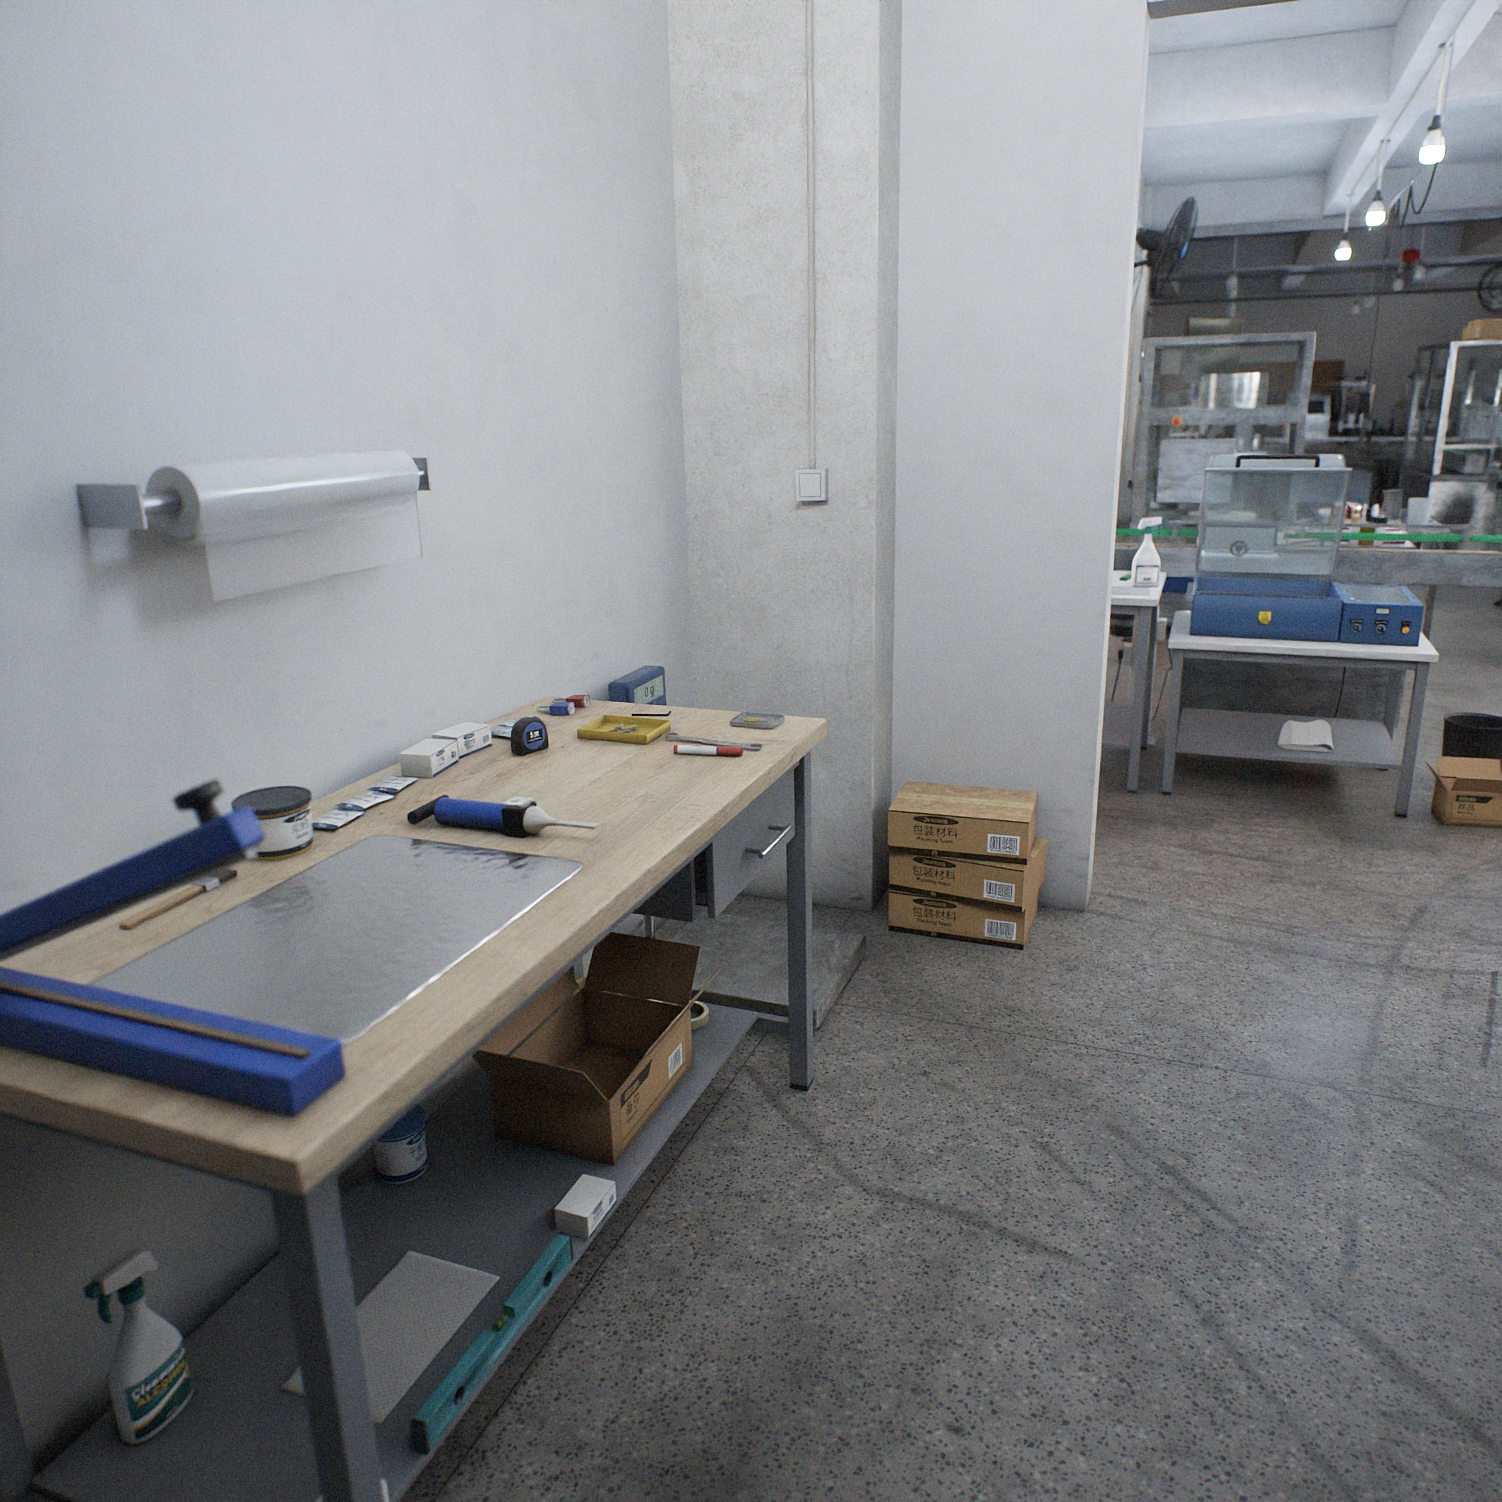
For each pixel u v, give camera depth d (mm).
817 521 3330
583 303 2820
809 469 3262
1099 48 2945
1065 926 3500
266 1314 1836
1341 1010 2999
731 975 3084
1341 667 5001
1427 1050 2811
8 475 1519
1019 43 3006
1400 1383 1881
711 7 3046
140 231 1670
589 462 2913
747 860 2245
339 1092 1184
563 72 2652
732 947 3240
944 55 3076
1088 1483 1722
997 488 3337
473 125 2362
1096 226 3059
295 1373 1718
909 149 3171
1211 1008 3023
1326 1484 1712
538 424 2681
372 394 2152
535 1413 1863
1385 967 3213
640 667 3275
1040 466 3278
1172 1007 3032
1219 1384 1887
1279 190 12235
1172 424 6924
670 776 2143
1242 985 3134
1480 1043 2836
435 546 2366
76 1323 1728
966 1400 1868
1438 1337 1970
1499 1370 1902
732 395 3318
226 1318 1830
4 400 1506
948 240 3200
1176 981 3163
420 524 2315
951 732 3592
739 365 3286
